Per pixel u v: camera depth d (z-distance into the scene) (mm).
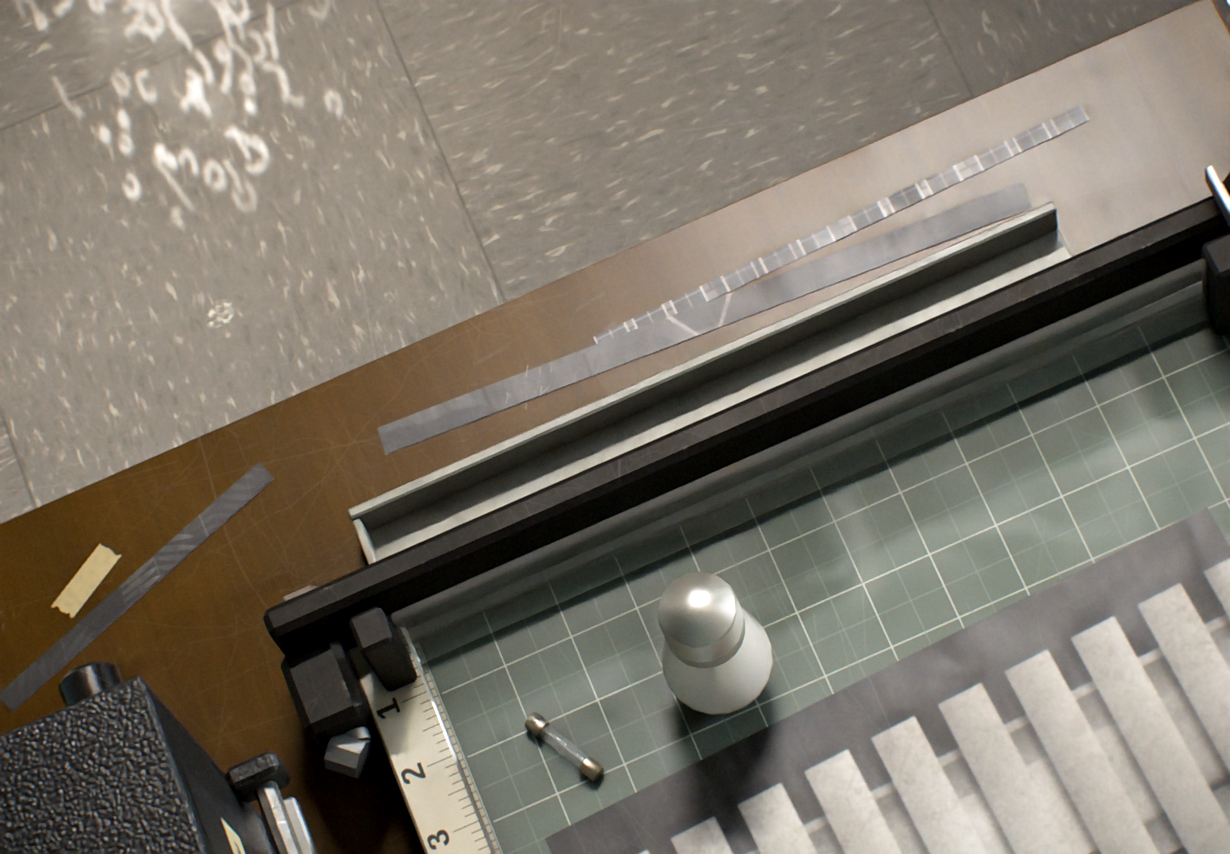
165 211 2244
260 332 2204
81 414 2202
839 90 2205
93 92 2282
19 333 2228
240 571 1342
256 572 1341
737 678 1224
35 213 2257
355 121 2247
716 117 2211
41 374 2216
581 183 2208
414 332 2189
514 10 2259
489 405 1351
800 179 1366
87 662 1338
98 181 2259
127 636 1339
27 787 1114
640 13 2245
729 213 1365
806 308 1346
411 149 2234
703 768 1256
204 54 2280
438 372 1359
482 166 2222
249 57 2275
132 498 1359
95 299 2229
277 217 2231
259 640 1331
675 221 2190
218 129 2259
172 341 2211
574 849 1252
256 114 2259
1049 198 1348
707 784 1254
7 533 1362
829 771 1249
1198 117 1351
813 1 2230
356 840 1297
